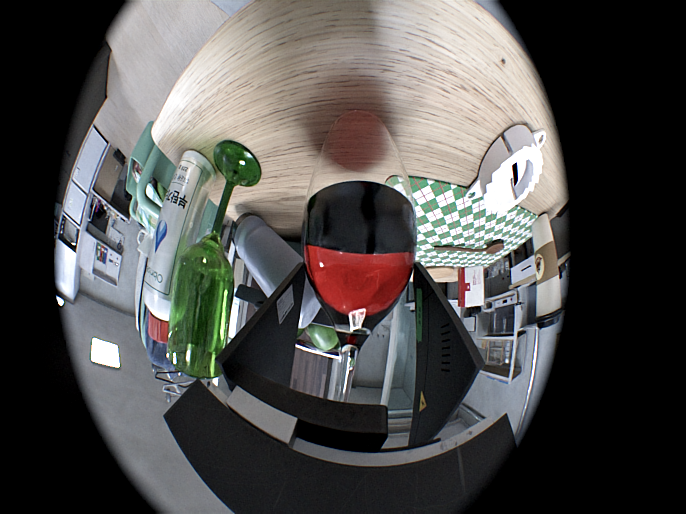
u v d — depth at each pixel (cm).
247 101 10.4
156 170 16.5
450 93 5.6
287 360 7.8
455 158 9.5
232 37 5.7
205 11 23.6
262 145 14.8
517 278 33.6
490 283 98.0
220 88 9.0
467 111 5.6
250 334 5.1
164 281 11.3
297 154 15.4
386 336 300.1
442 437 70.2
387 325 261.6
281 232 35.3
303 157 15.6
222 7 6.4
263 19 5.0
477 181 9.2
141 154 12.5
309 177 18.2
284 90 9.6
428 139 9.7
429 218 18.3
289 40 6.4
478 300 24.5
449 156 9.8
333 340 26.1
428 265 35.0
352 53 6.6
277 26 5.6
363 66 7.1
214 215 33.3
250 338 5.1
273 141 14.2
